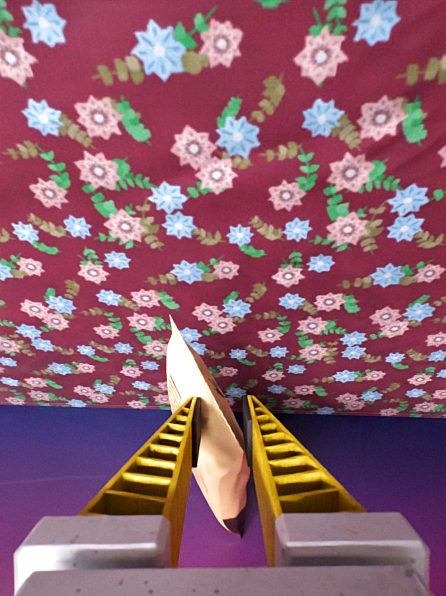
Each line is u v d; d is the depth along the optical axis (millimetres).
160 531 76
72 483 314
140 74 143
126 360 293
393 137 157
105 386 325
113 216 192
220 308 243
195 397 181
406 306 234
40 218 195
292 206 184
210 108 151
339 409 340
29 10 130
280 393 322
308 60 137
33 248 211
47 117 156
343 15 127
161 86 146
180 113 153
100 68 142
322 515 80
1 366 307
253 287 227
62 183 179
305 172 170
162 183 177
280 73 141
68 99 151
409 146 159
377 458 323
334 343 266
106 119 156
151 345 277
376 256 205
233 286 227
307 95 146
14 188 182
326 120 153
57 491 311
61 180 178
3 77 146
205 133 159
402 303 232
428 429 338
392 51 134
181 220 192
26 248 211
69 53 139
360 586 60
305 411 346
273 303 237
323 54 136
